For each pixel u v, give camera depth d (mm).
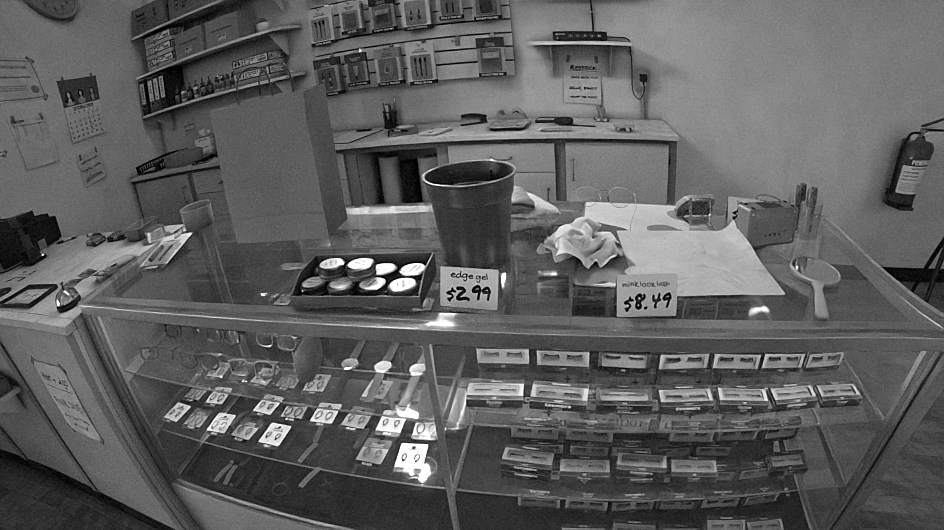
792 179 2319
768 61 2049
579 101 2447
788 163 2284
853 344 572
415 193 2717
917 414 596
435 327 721
